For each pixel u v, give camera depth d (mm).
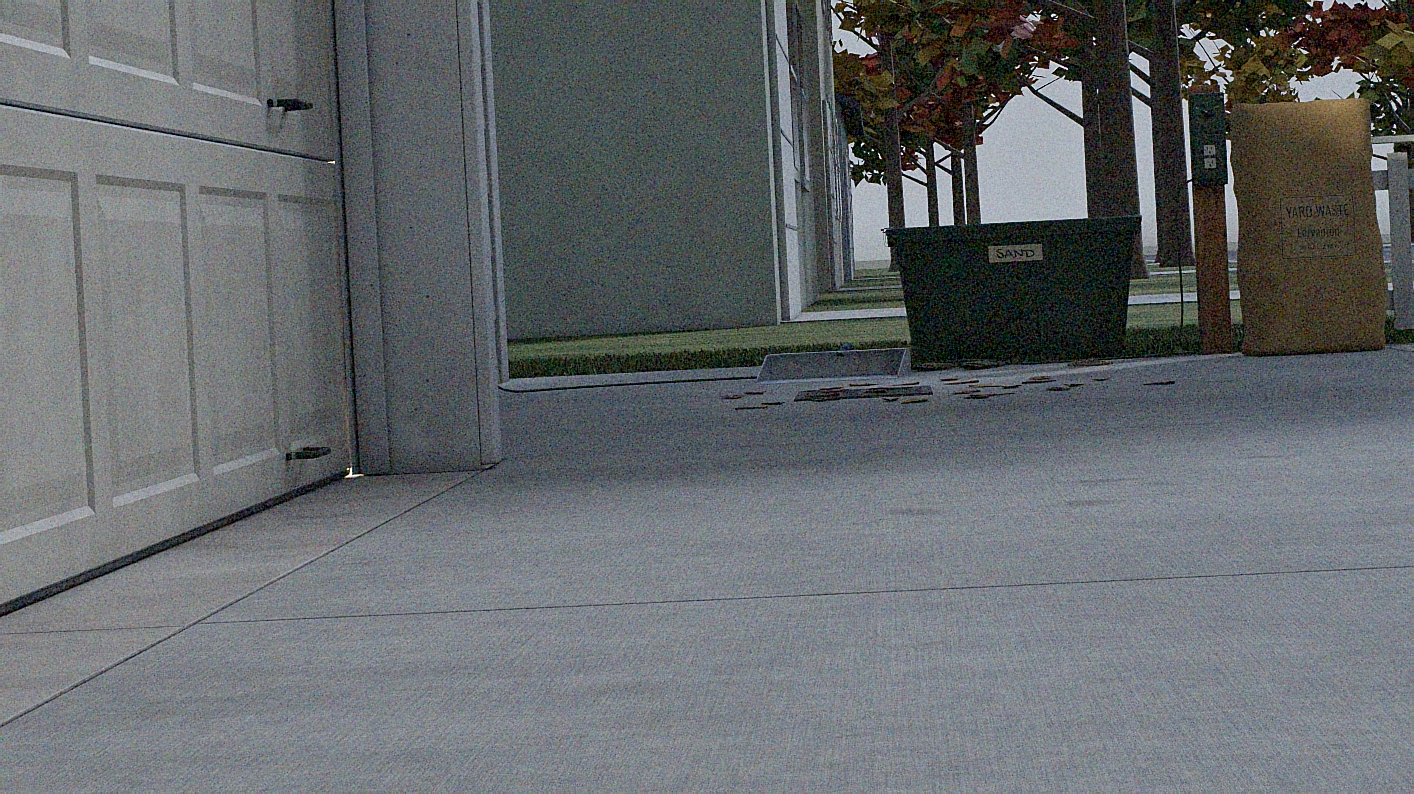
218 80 4795
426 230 5765
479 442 5776
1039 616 3003
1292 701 2363
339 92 5748
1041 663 2659
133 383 4143
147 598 3646
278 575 3856
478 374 5771
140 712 2644
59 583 3748
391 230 5768
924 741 2264
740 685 2620
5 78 3590
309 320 5435
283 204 5271
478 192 5758
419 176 5762
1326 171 9383
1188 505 4188
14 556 3539
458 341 5770
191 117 4562
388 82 5758
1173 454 5223
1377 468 4670
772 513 4423
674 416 7521
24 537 3584
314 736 2450
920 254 9960
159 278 4320
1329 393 6983
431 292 5769
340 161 5757
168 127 4410
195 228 4555
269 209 5115
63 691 2830
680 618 3149
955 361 9742
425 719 2514
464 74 5751
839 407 7542
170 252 4394
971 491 4639
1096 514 4123
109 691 2796
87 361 3904
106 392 3992
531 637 3050
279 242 5188
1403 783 1984
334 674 2837
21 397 3603
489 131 6039
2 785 2278
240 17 4964
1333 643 2688
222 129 4775
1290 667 2551
